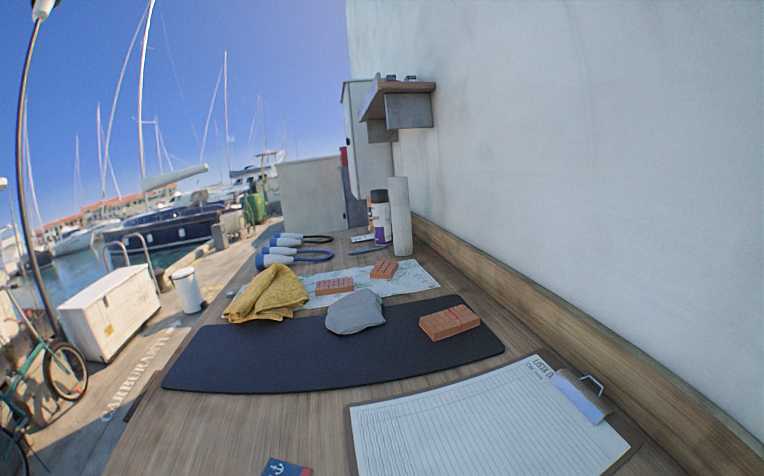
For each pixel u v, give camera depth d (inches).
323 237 45.18
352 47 89.48
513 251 18.46
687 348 5.09
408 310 20.33
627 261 8.78
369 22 52.80
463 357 14.33
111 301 57.98
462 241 26.19
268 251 34.82
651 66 5.20
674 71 4.24
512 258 18.68
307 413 11.39
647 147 6.80
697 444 2.65
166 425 9.00
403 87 25.88
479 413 10.28
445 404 11.21
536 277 16.02
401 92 27.76
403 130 42.12
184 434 8.81
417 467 8.05
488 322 17.64
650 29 4.35
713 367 3.53
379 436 9.80
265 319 20.71
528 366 12.51
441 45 22.73
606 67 7.50
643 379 6.73
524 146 15.24
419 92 28.13
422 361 14.52
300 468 8.17
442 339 16.31
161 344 65.37
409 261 31.03
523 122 14.74
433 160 31.68
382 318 19.06
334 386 13.07
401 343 16.43
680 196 5.64
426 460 8.33
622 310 9.06
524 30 11.68
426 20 24.22
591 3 6.45
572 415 8.52
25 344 32.47
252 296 21.12
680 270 5.87
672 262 6.28
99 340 47.64
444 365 13.93
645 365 6.78
